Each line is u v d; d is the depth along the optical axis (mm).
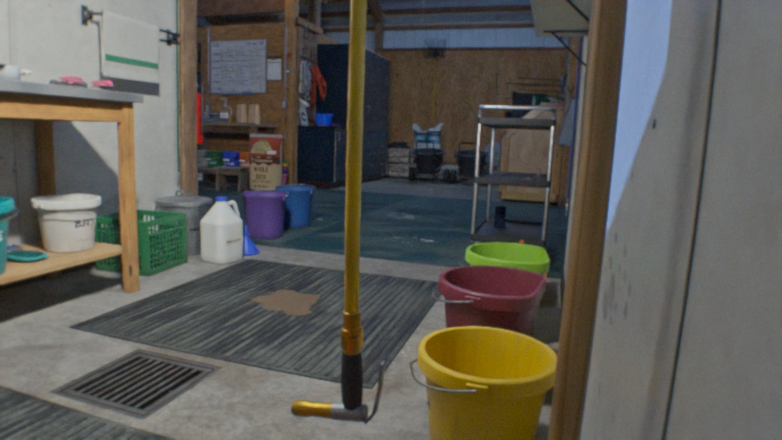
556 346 1858
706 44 350
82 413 1267
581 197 425
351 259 750
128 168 2187
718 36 333
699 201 351
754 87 264
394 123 10468
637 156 635
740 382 249
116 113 2108
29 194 2313
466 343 1278
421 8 10014
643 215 562
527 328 1417
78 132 2540
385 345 1796
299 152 7247
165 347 1701
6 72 1620
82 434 1173
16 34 2174
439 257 3232
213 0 7276
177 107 3191
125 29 2613
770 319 223
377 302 2277
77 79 1909
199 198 3039
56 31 2361
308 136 7170
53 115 1829
